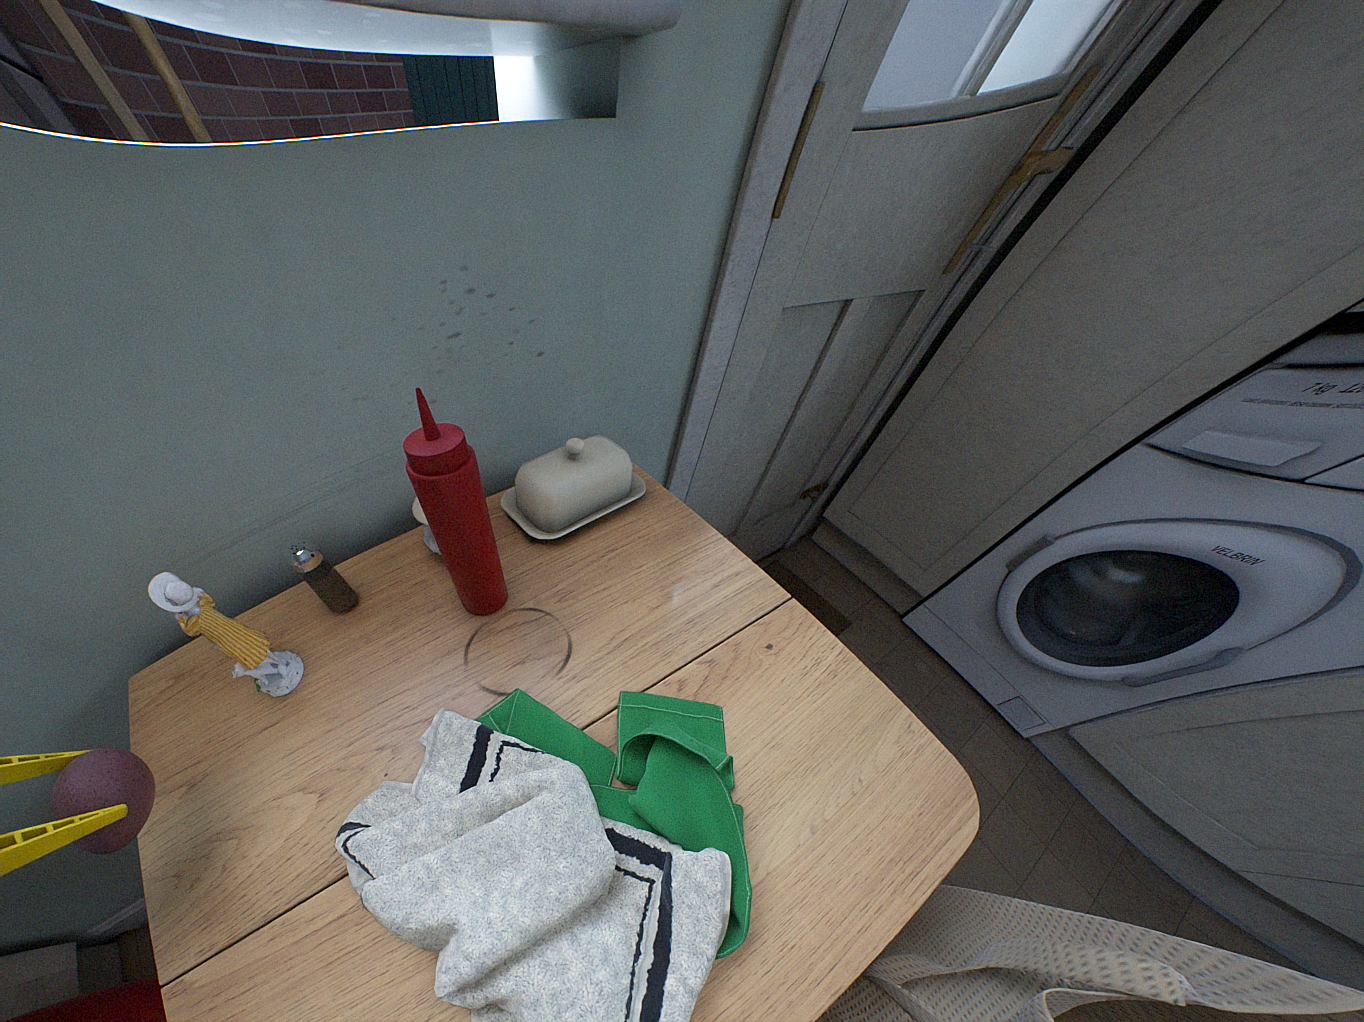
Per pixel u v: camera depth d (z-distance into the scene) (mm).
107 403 227
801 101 285
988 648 1035
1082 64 435
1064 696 901
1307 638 572
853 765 311
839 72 295
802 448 915
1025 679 977
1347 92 445
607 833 278
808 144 326
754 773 310
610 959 230
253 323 244
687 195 317
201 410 268
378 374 328
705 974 221
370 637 377
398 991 247
